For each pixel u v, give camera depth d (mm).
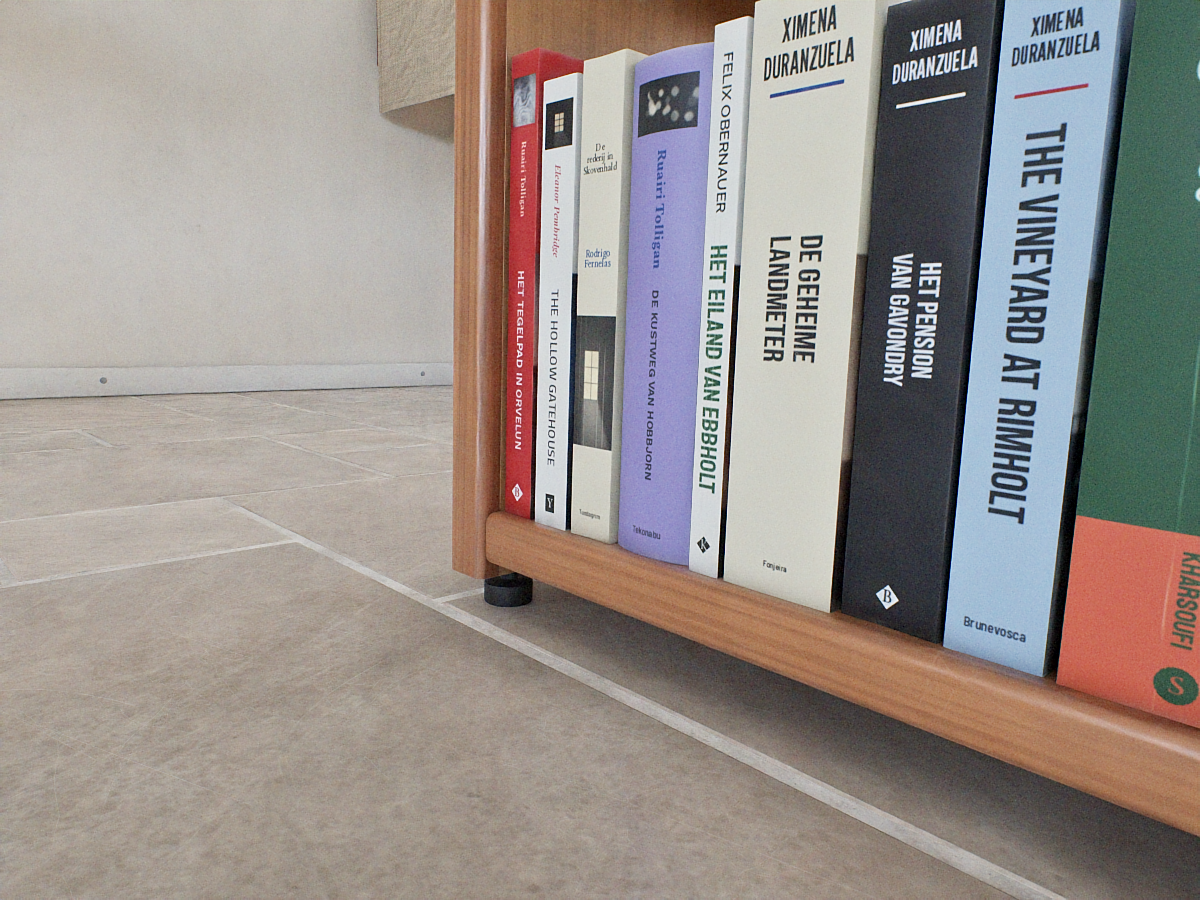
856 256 277
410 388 1789
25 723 312
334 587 478
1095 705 230
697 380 336
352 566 521
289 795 271
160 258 1476
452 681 359
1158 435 218
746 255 309
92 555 523
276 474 802
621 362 368
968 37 247
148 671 360
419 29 1566
